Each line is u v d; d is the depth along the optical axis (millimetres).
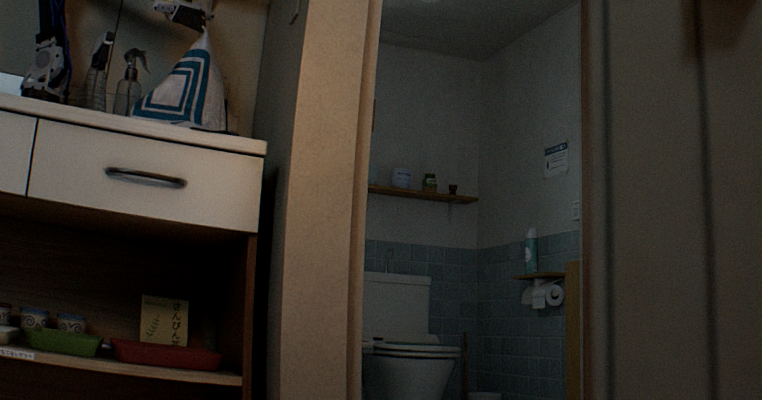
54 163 1137
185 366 1229
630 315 449
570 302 2996
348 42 1463
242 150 1340
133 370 1127
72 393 1372
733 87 413
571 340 2938
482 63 4667
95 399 1399
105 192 1179
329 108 1403
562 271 3505
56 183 1130
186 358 1232
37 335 1085
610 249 480
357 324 1343
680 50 458
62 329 1330
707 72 434
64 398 1357
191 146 1297
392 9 3919
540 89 4012
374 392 3455
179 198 1256
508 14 4001
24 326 1286
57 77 1410
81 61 1623
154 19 1761
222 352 1492
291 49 1536
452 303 4104
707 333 392
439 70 4505
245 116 1835
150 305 1467
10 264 1379
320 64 1418
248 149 1347
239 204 1318
